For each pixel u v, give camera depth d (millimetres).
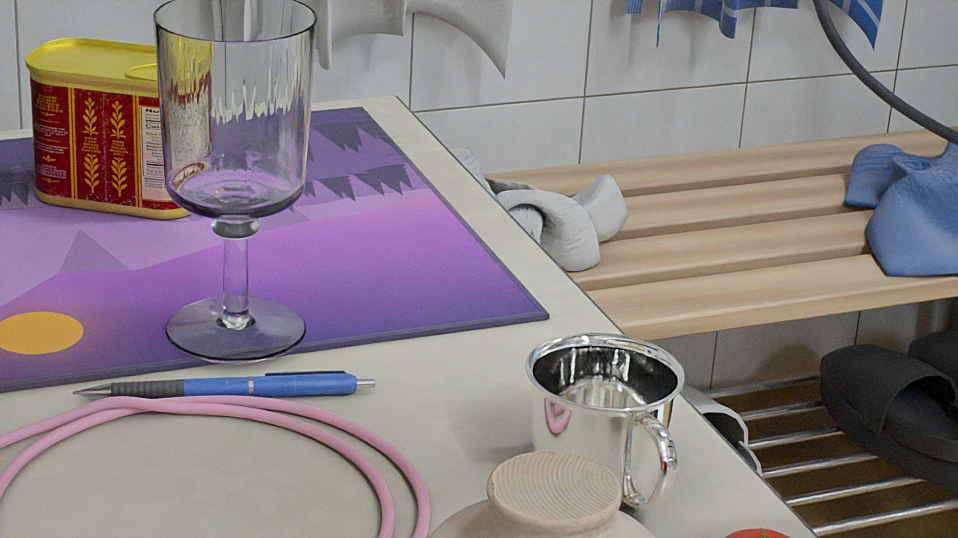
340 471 833
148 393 874
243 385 881
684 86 2070
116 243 1023
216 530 785
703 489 835
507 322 967
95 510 793
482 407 891
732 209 1901
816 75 2130
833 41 727
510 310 976
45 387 885
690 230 1875
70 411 852
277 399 877
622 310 1682
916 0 2138
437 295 987
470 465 843
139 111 1025
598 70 2021
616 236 1845
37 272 986
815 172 2022
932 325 2362
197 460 834
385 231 1056
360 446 853
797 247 1826
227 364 915
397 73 1934
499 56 1900
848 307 1747
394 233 1054
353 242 1041
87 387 887
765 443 2049
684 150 2106
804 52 2110
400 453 839
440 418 879
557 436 806
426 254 1032
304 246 1033
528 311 976
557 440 807
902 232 1810
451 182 1134
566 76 2009
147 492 808
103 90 1024
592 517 623
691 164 2004
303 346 928
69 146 1043
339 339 937
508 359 935
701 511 818
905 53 2164
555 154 2046
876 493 2255
